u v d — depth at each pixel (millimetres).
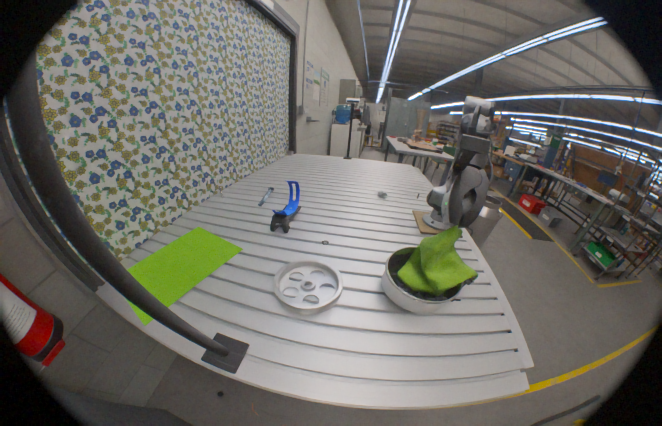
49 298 166
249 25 526
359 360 225
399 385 184
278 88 996
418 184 950
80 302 260
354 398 169
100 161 258
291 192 632
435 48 6103
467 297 330
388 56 3739
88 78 151
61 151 160
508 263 1354
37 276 147
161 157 435
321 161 1254
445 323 277
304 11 1089
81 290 266
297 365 214
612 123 1846
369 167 1181
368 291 360
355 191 808
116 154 295
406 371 203
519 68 4947
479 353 212
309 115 2085
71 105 145
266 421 419
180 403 393
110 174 292
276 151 1209
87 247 60
